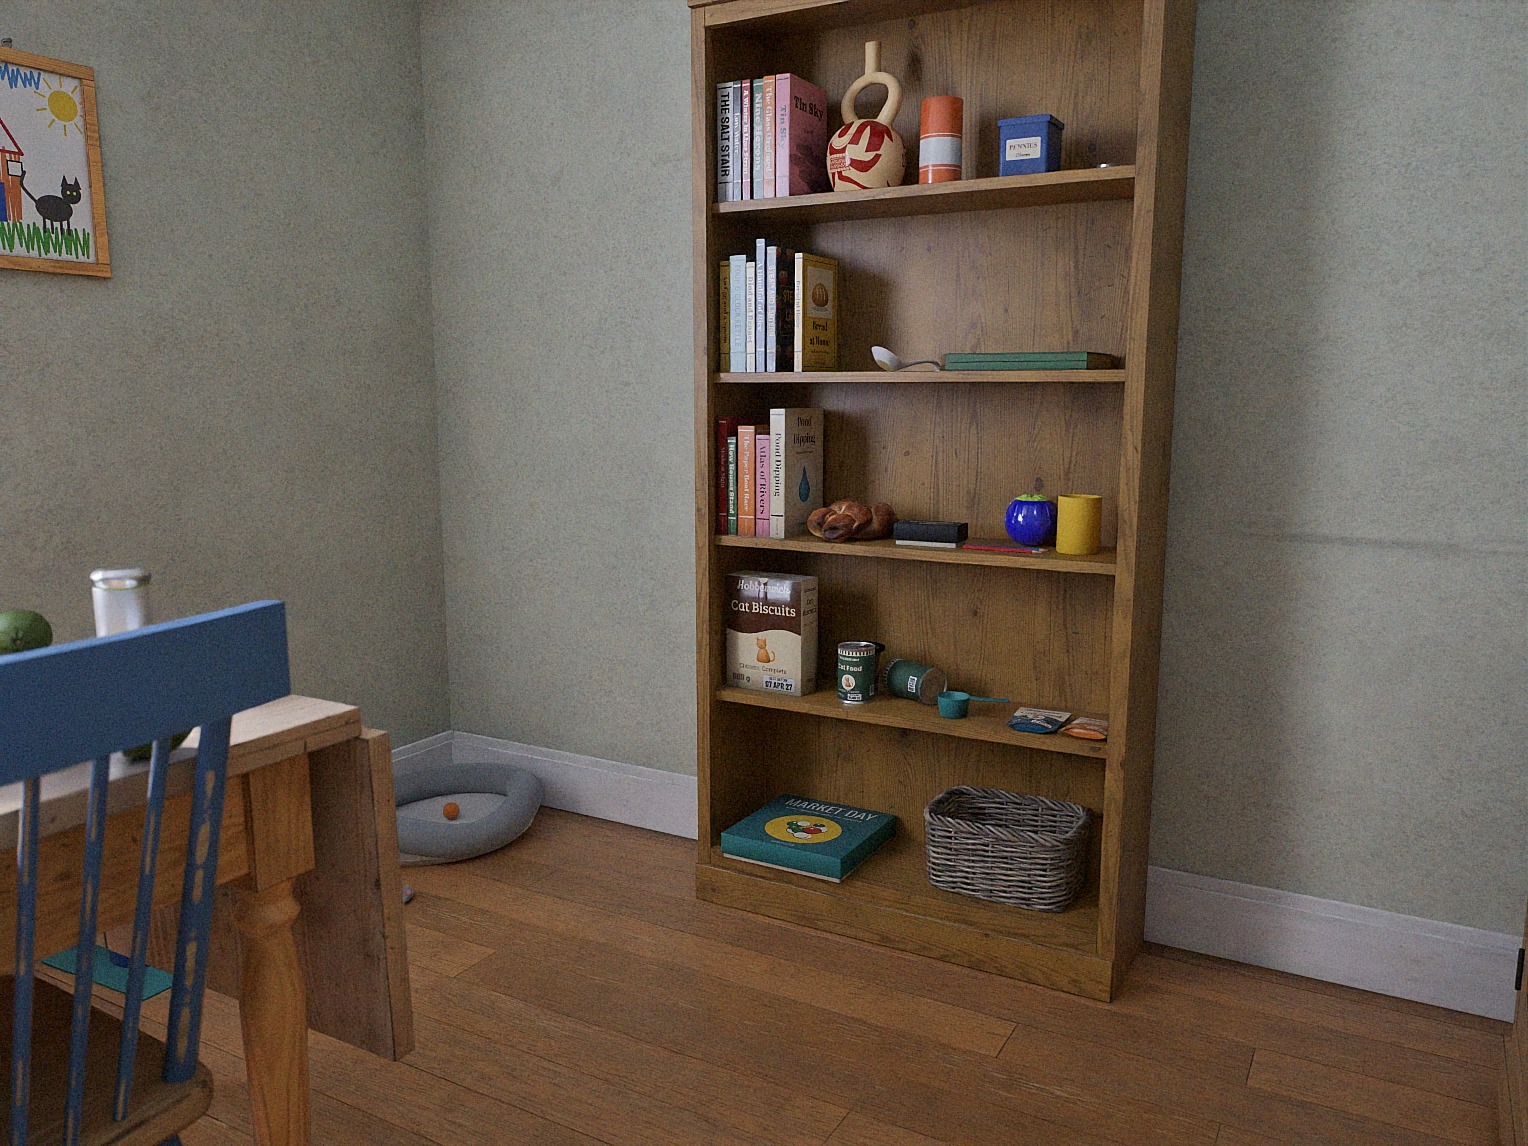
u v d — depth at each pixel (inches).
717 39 87.93
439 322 116.82
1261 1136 65.88
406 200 113.02
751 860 92.51
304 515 105.62
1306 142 76.98
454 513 119.45
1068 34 82.14
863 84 86.57
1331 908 82.44
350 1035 49.48
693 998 80.76
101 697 33.57
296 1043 46.45
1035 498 84.41
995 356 79.79
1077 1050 74.45
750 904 93.81
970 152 86.73
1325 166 76.64
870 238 91.57
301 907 49.61
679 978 83.50
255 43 97.55
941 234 88.70
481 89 110.12
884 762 97.44
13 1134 35.26
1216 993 81.45
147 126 90.07
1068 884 83.77
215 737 38.09
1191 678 85.45
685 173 100.49
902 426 92.45
